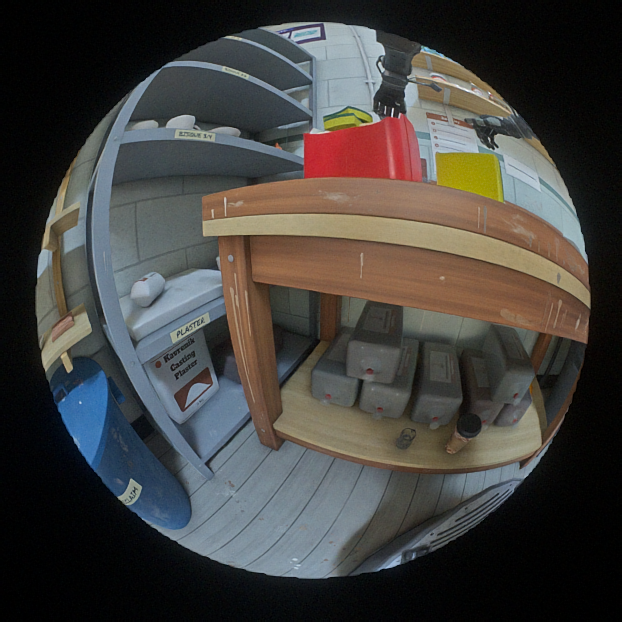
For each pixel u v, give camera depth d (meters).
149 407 0.306
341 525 0.332
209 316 0.462
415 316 0.857
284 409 0.617
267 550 0.215
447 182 0.295
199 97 0.340
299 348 0.994
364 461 0.470
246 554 0.172
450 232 0.211
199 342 0.619
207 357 0.657
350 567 0.125
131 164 0.271
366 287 0.318
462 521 0.107
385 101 0.353
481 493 0.164
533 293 0.192
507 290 0.218
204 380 0.643
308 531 0.313
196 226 0.720
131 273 0.505
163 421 0.335
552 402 0.301
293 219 0.291
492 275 0.226
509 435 0.342
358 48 0.397
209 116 0.512
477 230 0.193
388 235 0.246
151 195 0.500
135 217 0.470
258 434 0.609
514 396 0.327
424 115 0.524
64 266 0.233
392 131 0.247
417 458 0.413
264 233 0.318
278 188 0.283
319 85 0.622
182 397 0.545
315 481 0.501
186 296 0.451
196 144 0.324
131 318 0.340
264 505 0.400
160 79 0.117
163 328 0.373
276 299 1.132
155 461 0.312
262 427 0.574
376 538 0.256
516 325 0.221
